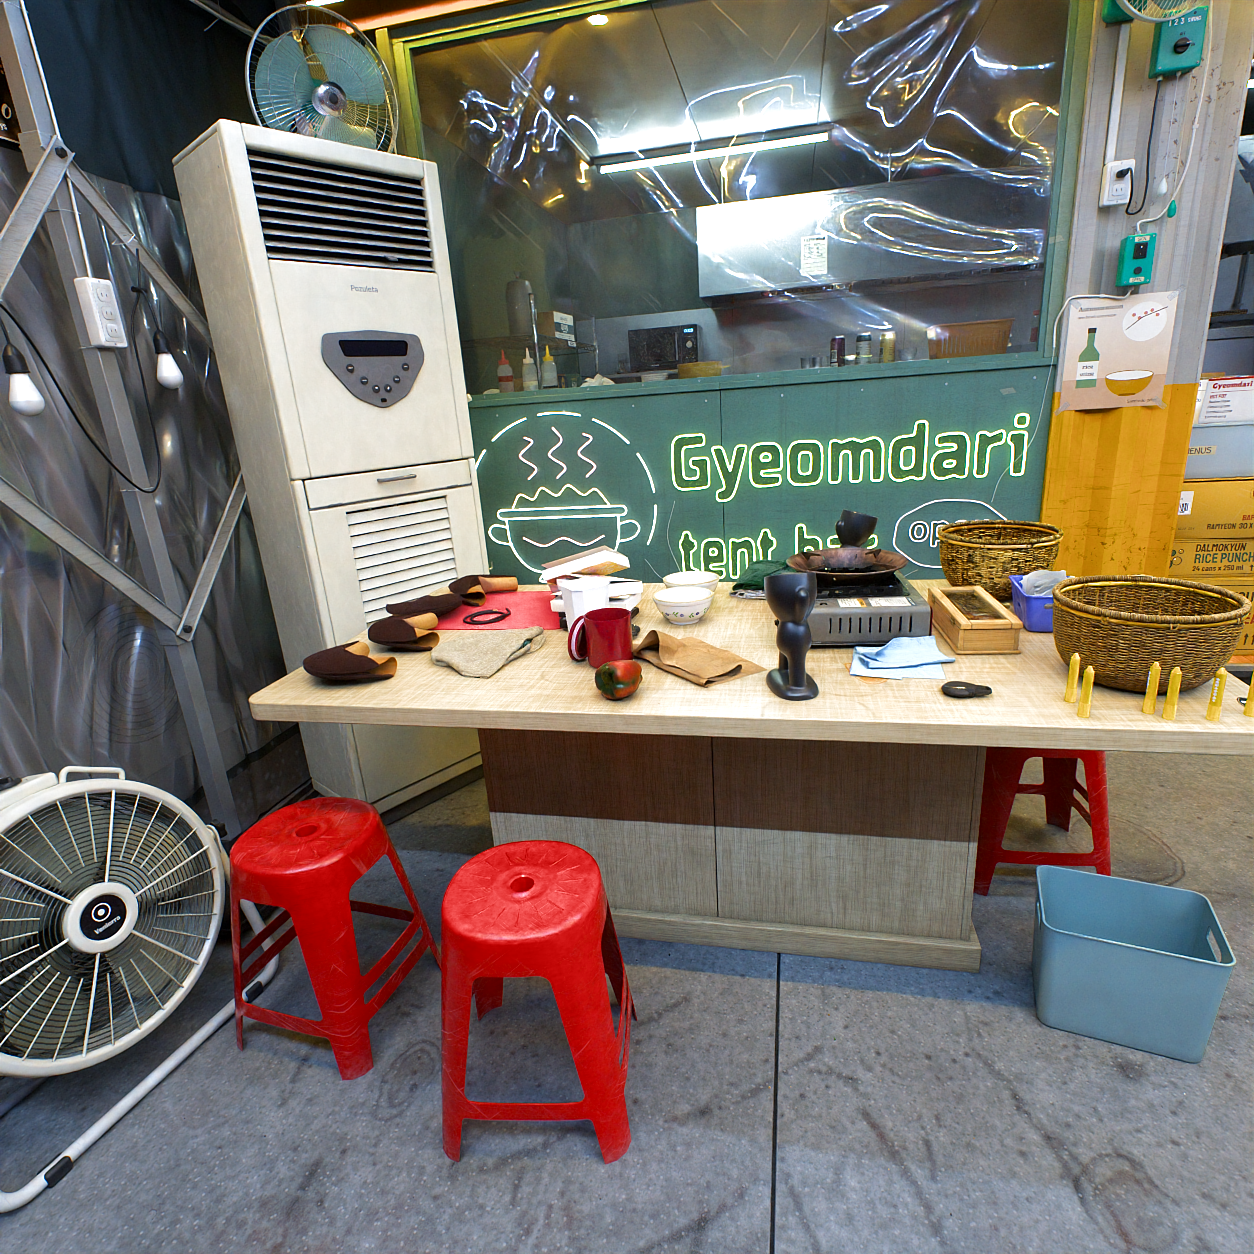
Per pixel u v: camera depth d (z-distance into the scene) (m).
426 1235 1.191
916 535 2.618
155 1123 1.418
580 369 5.677
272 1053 1.557
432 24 2.452
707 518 2.771
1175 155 2.120
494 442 2.861
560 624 1.794
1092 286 2.272
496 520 2.962
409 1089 1.451
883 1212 1.176
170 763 2.952
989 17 2.706
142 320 3.972
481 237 3.933
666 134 3.675
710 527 2.779
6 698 2.377
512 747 1.738
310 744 2.431
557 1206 1.220
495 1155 1.311
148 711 2.710
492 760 1.763
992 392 2.430
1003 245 4.113
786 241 4.342
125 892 1.455
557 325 4.137
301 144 1.853
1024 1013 1.521
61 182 1.694
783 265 4.385
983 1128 1.296
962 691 1.255
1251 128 4.276
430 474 2.276
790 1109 1.355
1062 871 1.573
